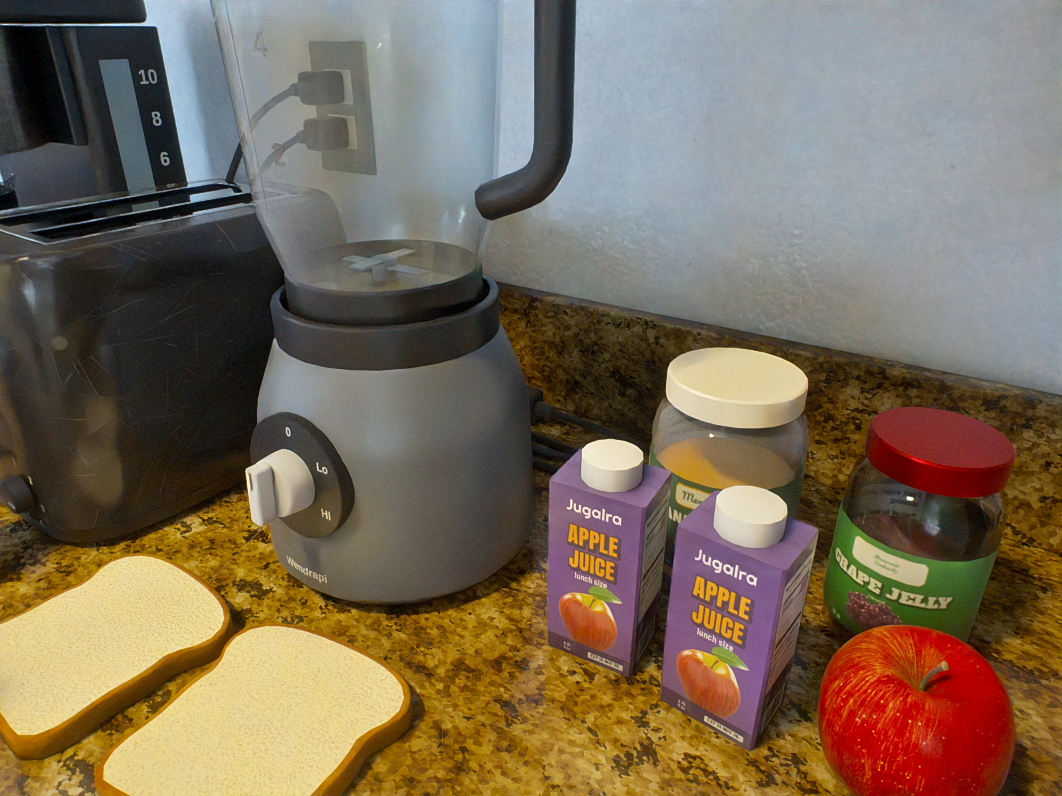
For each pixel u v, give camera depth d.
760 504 0.322
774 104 0.492
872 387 0.505
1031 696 0.377
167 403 0.483
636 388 0.610
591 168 0.582
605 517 0.355
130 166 0.652
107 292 0.438
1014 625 0.422
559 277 0.636
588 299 0.628
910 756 0.290
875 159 0.472
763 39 0.482
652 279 0.588
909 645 0.323
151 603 0.420
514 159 0.617
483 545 0.429
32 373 0.431
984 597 0.443
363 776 0.337
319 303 0.381
